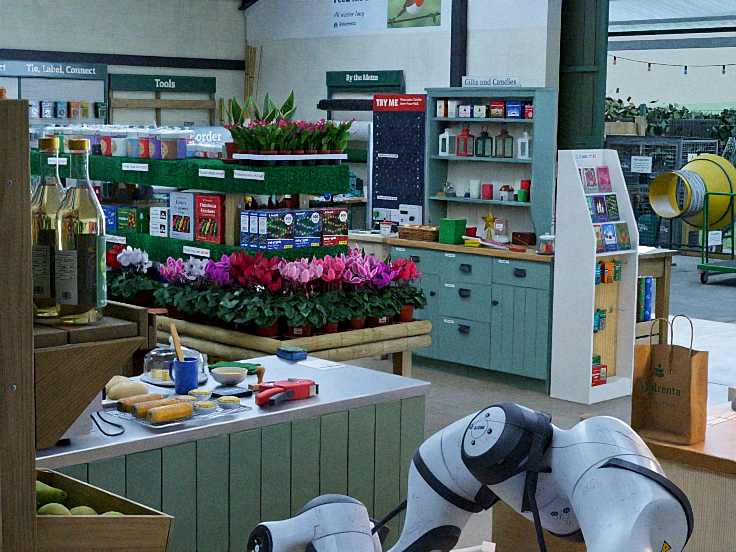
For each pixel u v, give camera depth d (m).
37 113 13.057
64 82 13.317
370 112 13.560
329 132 6.602
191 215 6.846
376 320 6.571
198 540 3.496
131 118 13.943
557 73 12.021
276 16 14.503
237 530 3.585
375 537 1.949
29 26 13.013
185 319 6.673
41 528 2.020
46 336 1.985
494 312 8.304
